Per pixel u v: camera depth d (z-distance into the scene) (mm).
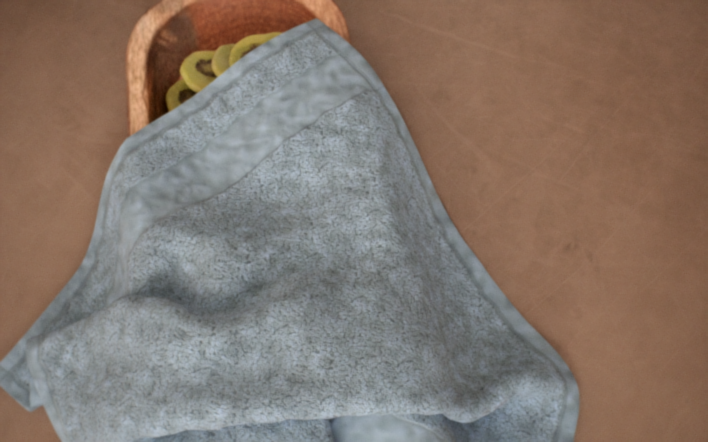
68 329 557
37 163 647
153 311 510
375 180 570
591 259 606
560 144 648
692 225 617
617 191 630
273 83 601
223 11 657
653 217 620
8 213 628
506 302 588
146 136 589
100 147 652
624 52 688
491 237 614
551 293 595
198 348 492
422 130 655
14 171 644
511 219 620
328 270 541
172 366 493
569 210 623
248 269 530
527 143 649
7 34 706
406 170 601
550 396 551
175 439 489
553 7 709
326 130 585
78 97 674
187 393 484
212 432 486
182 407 479
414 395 491
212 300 523
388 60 684
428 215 604
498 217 621
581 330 582
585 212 622
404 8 709
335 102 594
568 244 611
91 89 677
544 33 696
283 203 573
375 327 510
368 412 483
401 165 597
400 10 708
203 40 655
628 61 684
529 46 690
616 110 662
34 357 555
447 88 672
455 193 630
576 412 553
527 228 617
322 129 585
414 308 530
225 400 479
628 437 549
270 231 551
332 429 500
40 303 595
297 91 598
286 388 482
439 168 640
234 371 490
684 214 621
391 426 495
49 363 551
